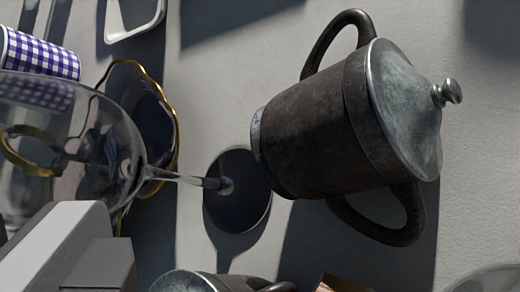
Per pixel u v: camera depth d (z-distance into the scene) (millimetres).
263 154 265
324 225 297
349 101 217
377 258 269
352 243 281
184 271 261
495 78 245
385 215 271
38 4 690
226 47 392
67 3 622
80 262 53
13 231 585
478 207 239
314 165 239
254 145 267
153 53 463
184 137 406
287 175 252
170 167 365
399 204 267
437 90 221
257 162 266
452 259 242
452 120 256
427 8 278
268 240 324
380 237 235
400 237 227
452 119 256
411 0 286
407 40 283
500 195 233
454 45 263
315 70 277
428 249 251
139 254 417
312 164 239
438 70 267
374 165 219
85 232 56
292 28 347
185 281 258
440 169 239
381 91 213
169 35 451
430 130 221
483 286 230
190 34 429
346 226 286
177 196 397
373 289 243
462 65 258
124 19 499
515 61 240
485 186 238
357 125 215
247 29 379
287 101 253
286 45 348
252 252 331
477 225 237
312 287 294
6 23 767
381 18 298
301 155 241
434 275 247
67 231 52
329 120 226
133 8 501
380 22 298
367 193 281
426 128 219
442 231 248
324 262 292
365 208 280
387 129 205
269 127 256
